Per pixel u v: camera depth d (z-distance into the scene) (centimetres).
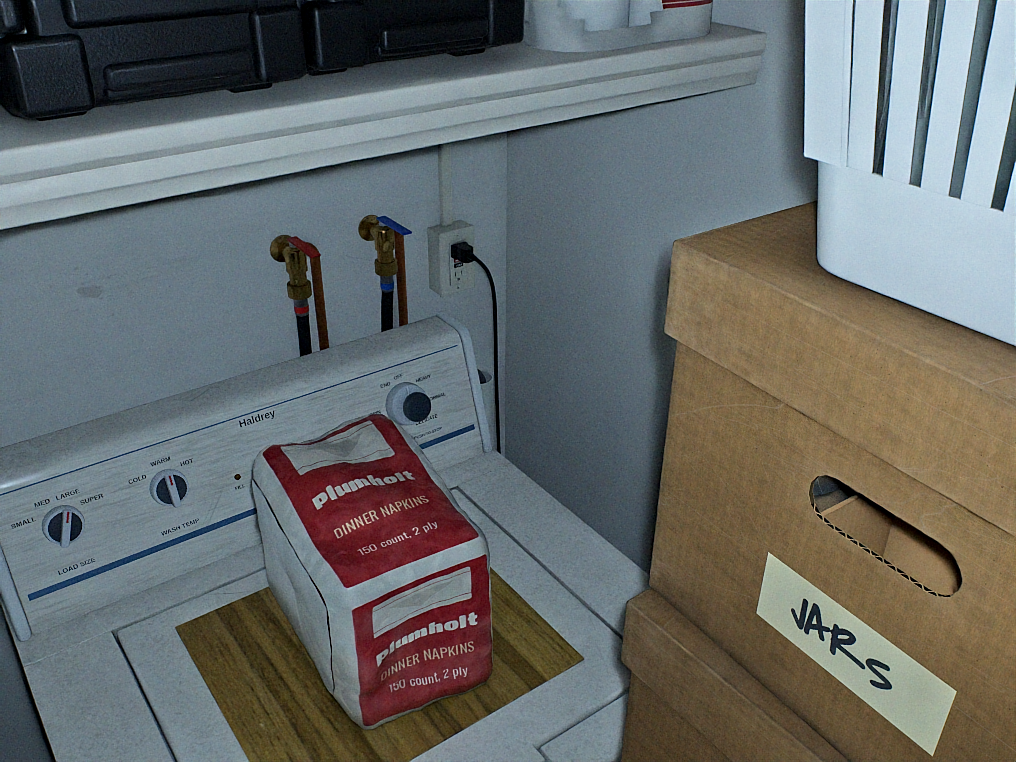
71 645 107.6
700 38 104.9
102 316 129.0
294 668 104.5
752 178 116.7
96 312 128.3
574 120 141.5
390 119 84.3
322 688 102.1
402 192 149.6
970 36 37.1
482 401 139.7
